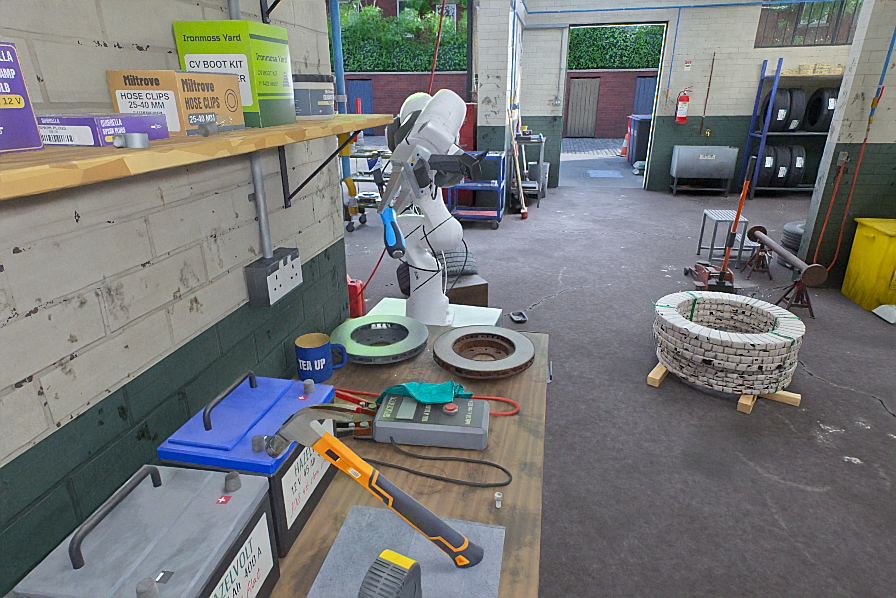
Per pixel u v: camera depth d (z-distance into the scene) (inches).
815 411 106.23
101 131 19.75
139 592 20.48
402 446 40.40
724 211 196.46
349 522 33.27
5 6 23.15
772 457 93.08
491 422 43.25
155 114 22.42
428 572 29.84
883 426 101.72
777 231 237.49
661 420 103.20
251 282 42.19
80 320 27.61
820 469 90.29
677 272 185.80
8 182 14.09
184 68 29.32
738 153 317.62
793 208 281.65
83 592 20.93
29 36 24.20
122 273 30.05
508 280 178.78
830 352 129.65
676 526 78.46
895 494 85.02
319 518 33.72
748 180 143.88
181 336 35.21
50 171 15.20
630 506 82.11
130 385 31.20
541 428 42.48
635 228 244.37
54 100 25.49
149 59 31.05
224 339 39.92
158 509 24.90
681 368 113.80
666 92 313.43
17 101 17.68
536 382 49.12
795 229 185.15
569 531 77.49
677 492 84.97
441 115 43.27
